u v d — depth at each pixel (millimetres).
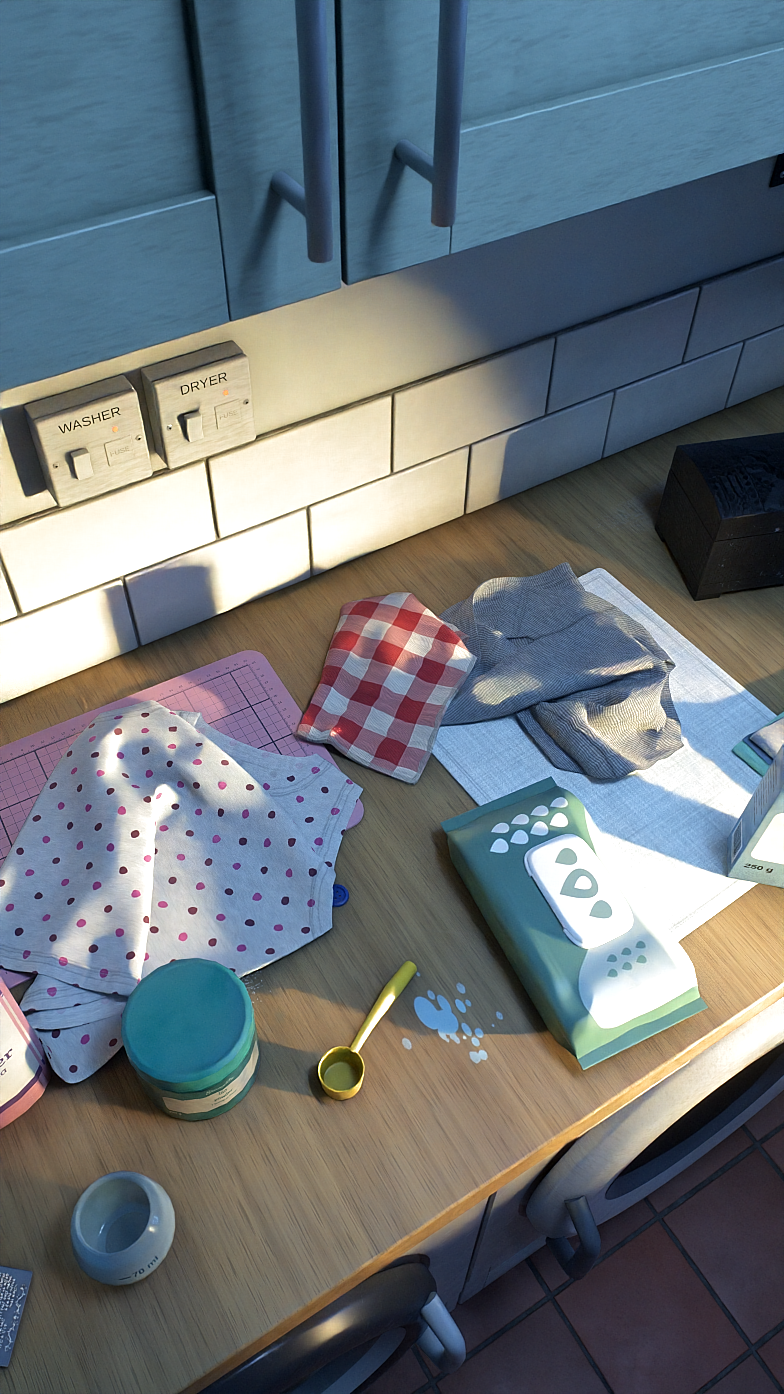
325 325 967
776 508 1082
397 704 1044
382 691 1046
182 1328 719
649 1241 1585
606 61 571
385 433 1084
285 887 926
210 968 795
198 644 1110
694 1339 1506
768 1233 1595
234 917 909
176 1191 773
